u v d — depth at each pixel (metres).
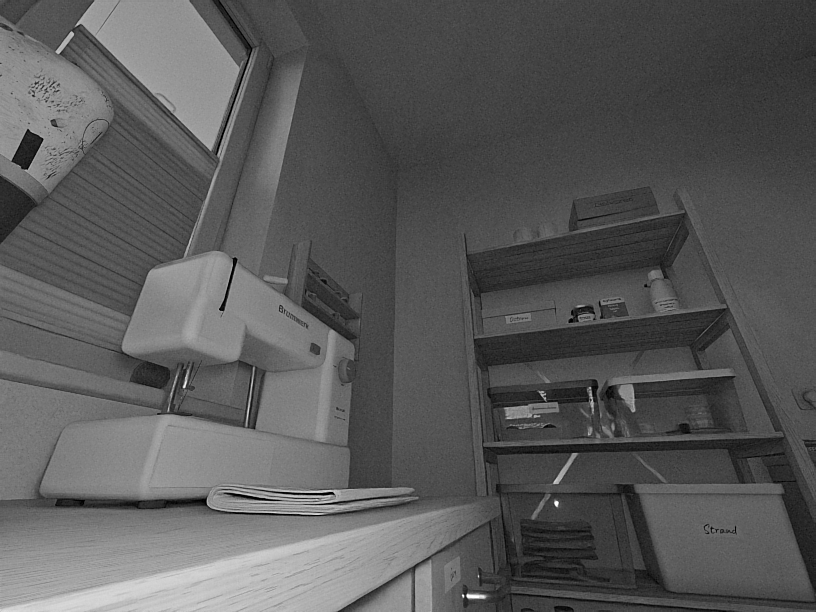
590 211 1.584
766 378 1.056
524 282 1.820
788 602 0.901
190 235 1.037
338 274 1.499
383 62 1.922
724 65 1.933
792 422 0.996
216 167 1.172
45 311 0.705
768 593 0.923
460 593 0.392
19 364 0.492
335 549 0.149
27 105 0.317
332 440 0.576
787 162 1.700
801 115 1.773
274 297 0.508
